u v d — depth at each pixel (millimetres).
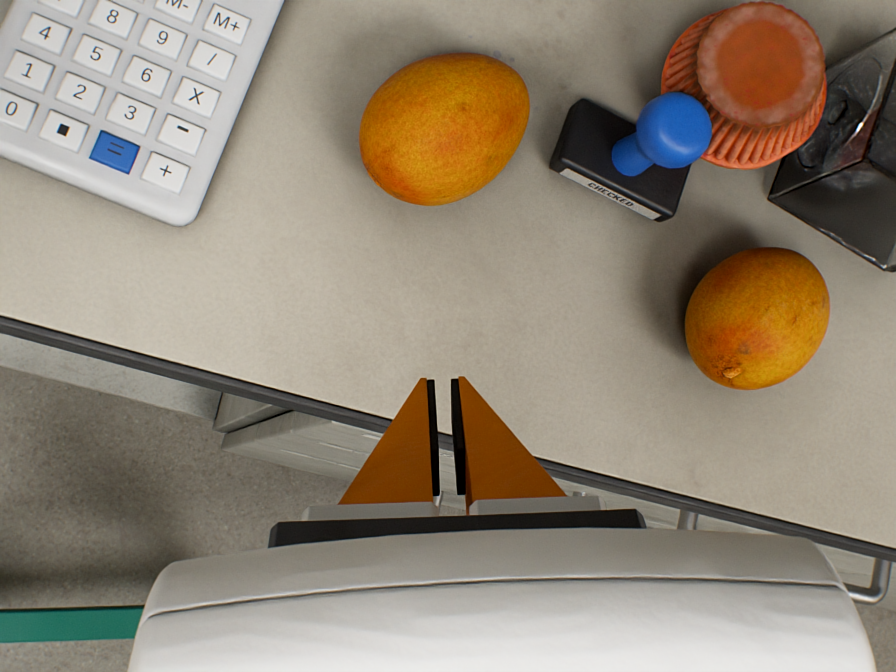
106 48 447
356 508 218
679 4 548
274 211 477
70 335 447
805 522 532
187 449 1332
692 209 535
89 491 1293
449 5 512
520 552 97
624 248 522
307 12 492
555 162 504
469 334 495
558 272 511
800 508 532
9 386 1282
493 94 450
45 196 450
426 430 257
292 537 196
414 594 92
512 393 497
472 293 498
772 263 485
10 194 446
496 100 450
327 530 198
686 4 549
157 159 449
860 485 544
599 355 512
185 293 461
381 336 483
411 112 441
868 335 556
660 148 459
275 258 474
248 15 466
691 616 90
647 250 526
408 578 94
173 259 462
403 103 443
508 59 517
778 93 473
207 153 457
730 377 483
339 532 197
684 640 89
